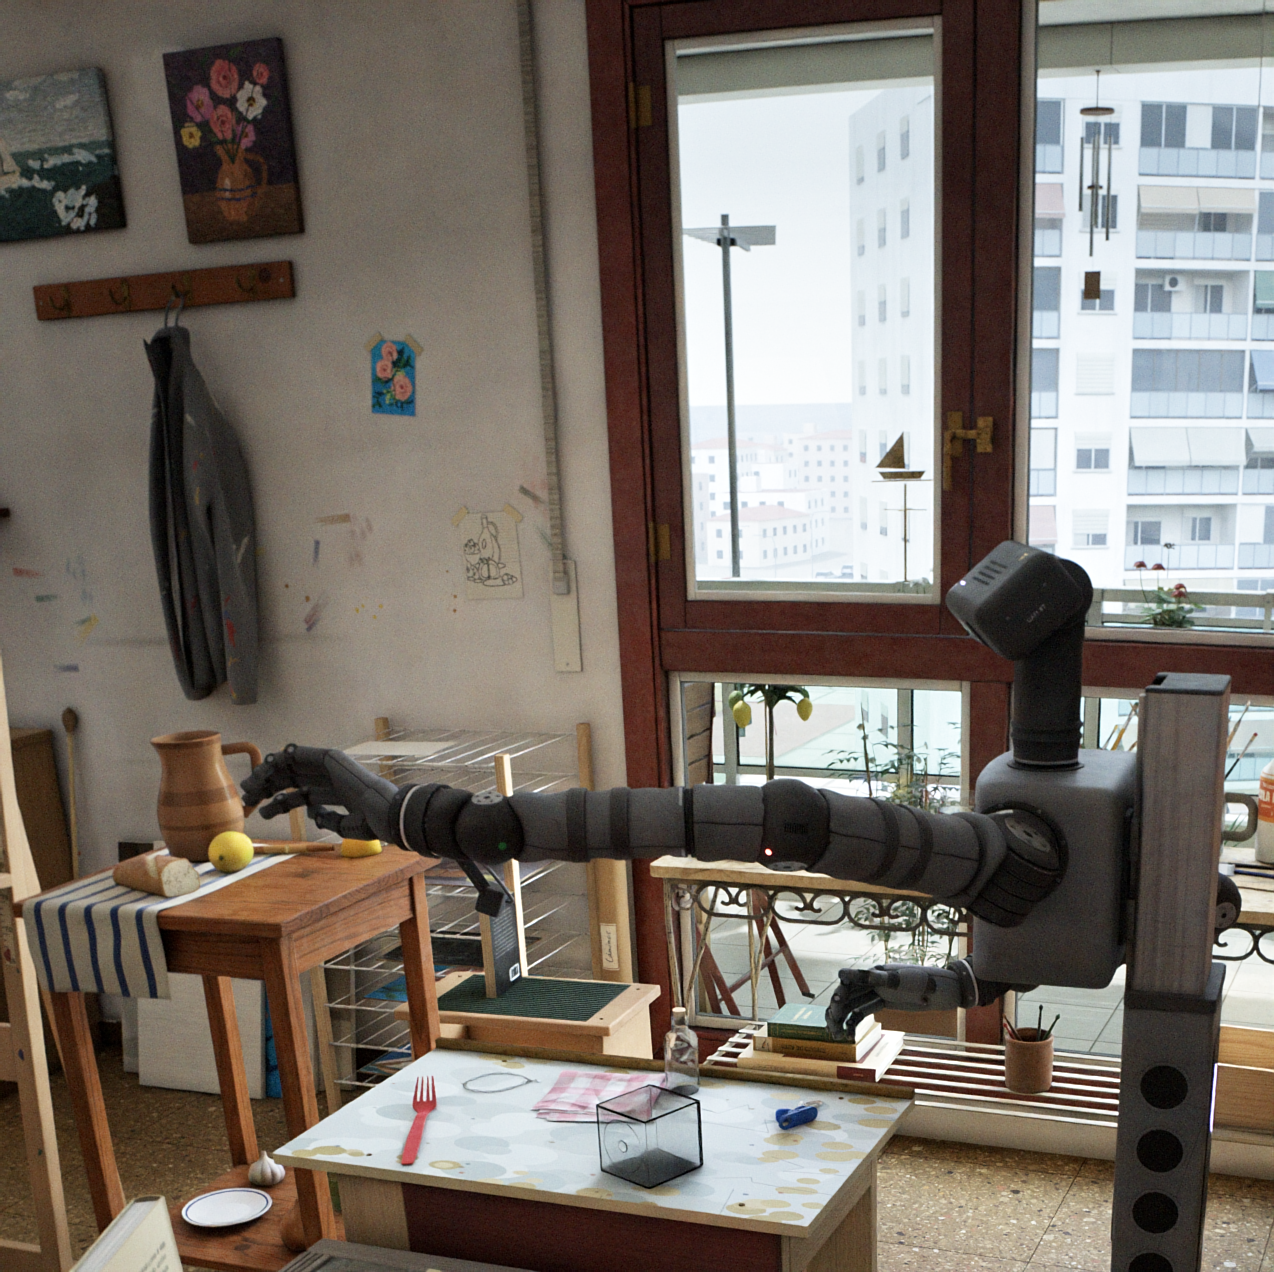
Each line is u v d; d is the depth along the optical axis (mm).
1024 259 2959
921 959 3938
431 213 3235
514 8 3023
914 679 3349
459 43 3081
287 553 3646
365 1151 1950
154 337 3415
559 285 3217
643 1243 1852
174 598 3640
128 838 4101
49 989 2394
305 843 2615
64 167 3409
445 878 3520
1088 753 1906
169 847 2520
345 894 2347
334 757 1547
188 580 3587
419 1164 1914
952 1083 3325
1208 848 1785
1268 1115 3088
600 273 3171
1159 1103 1906
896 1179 3540
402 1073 2170
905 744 5741
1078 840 1761
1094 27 4597
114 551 3783
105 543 3782
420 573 3565
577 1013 3103
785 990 4641
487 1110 2052
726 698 5879
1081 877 1776
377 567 3591
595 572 3441
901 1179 3540
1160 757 1759
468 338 3319
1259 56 4498
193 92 3251
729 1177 1866
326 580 3643
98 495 3737
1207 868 1794
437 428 3419
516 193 3168
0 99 3383
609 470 3342
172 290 3403
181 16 3222
